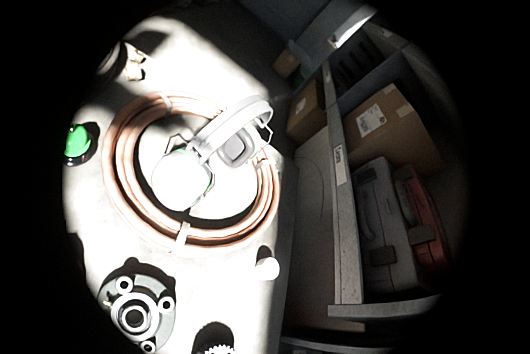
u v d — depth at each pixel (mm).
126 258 243
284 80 1575
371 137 513
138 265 249
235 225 353
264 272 346
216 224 359
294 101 1342
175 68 805
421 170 539
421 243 312
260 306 339
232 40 1317
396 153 520
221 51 1136
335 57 1150
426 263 304
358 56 1112
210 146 224
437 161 499
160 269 266
